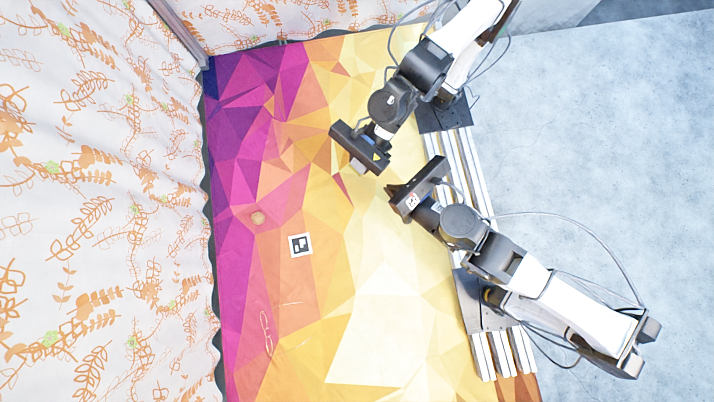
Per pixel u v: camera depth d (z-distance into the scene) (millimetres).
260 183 966
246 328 873
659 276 1596
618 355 400
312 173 973
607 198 1687
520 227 1655
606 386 1485
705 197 1686
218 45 1025
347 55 1065
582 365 1506
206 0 863
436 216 499
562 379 1493
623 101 1814
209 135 1002
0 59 420
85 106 550
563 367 608
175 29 896
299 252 919
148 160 729
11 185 404
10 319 377
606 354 423
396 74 502
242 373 848
